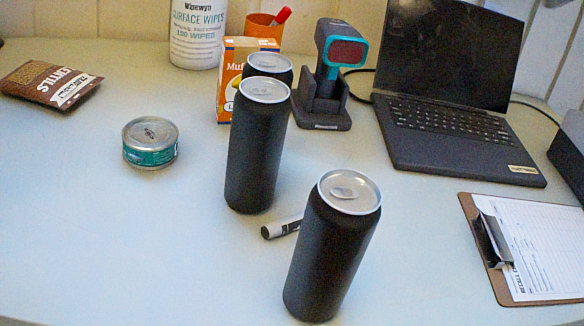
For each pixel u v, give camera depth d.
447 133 0.785
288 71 0.536
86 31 0.922
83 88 0.702
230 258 0.502
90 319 0.400
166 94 0.761
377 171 0.683
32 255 0.442
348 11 0.951
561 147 0.784
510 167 0.735
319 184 0.372
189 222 0.535
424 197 0.651
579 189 0.721
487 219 0.604
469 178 0.713
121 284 0.443
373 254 0.543
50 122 0.643
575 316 0.492
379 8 0.949
